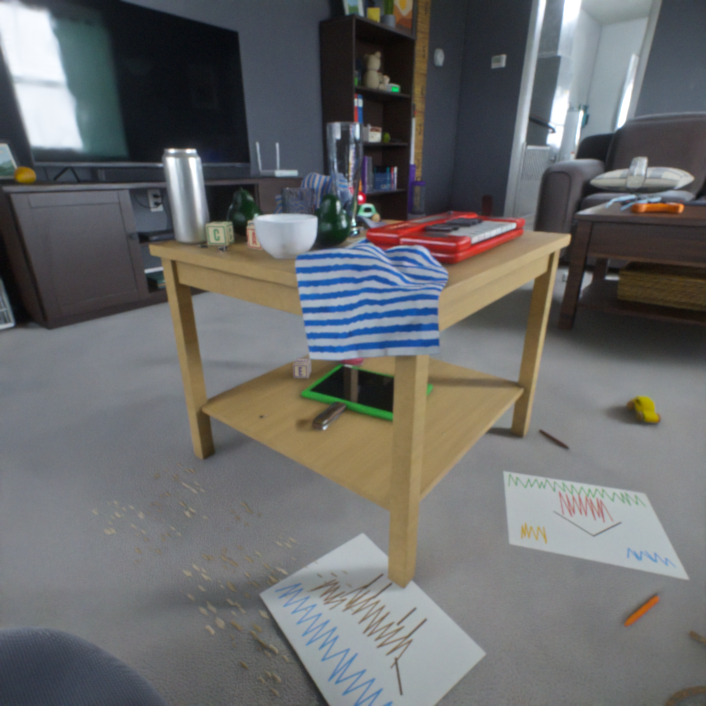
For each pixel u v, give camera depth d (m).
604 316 2.022
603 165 3.086
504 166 4.658
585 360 1.583
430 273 0.601
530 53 4.212
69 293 1.874
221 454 1.085
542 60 5.286
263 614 0.701
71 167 1.939
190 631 0.682
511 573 0.772
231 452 1.092
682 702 0.599
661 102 3.769
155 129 2.185
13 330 1.892
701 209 1.739
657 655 0.652
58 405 1.311
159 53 2.123
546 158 5.624
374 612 0.704
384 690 0.603
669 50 3.651
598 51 7.865
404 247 0.637
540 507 0.916
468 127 4.763
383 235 0.736
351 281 0.592
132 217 1.991
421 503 0.926
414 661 0.637
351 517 0.891
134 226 2.007
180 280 0.898
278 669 0.631
